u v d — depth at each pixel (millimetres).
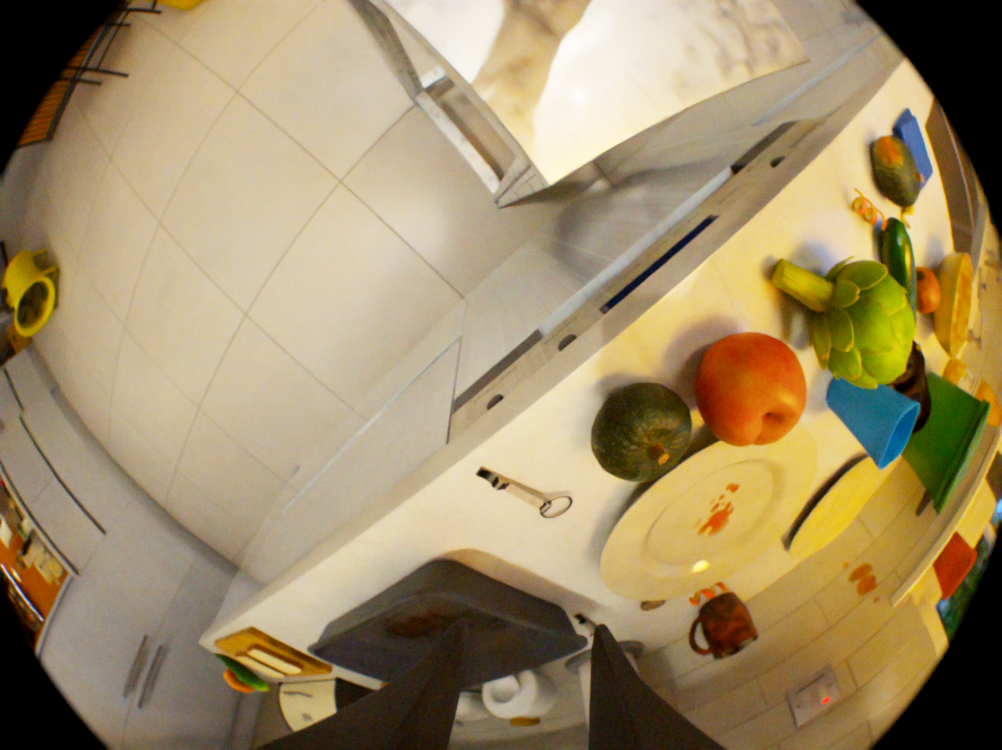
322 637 369
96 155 660
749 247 196
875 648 178
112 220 846
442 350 709
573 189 967
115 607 893
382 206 978
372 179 937
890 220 149
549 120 232
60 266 860
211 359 1182
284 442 1367
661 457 200
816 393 253
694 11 163
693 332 225
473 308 776
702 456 250
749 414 178
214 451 1396
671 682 434
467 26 190
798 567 411
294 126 830
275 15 593
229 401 1272
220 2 473
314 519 564
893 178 121
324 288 1086
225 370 1206
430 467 302
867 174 151
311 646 350
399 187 954
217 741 785
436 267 1072
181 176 839
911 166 96
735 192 262
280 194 931
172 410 1289
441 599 363
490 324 569
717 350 202
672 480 261
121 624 858
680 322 222
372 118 846
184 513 1636
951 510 171
